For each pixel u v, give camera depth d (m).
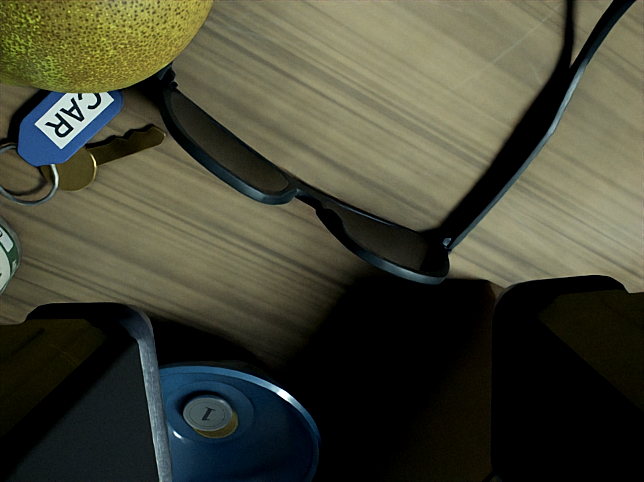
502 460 0.064
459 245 0.285
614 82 0.247
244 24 0.231
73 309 0.063
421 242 0.271
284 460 0.331
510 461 0.061
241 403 0.324
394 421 0.319
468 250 0.287
